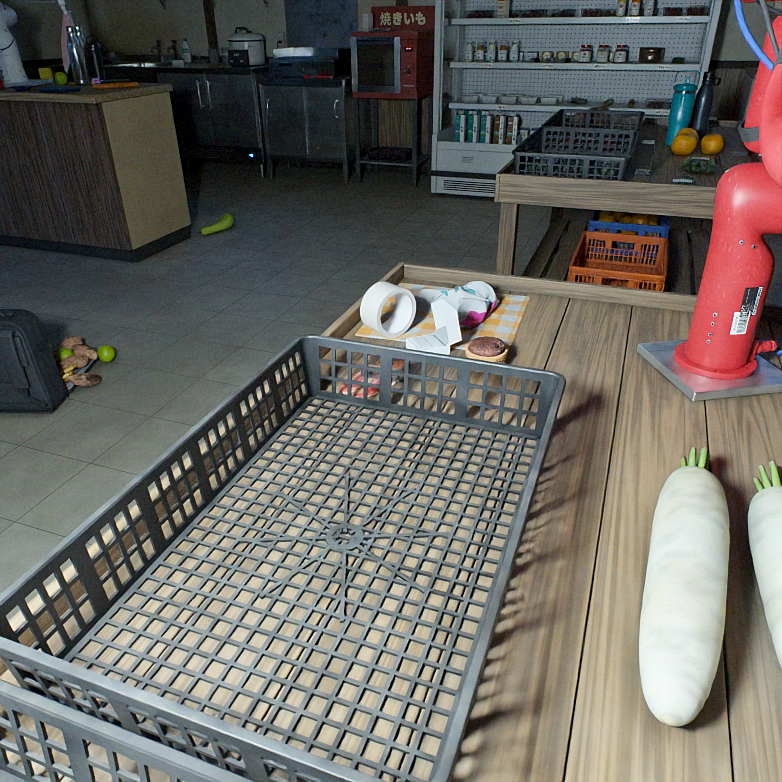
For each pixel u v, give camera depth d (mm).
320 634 633
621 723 553
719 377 1030
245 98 5406
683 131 2755
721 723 552
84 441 2220
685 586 594
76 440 2226
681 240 3388
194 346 2847
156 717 493
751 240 938
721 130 3244
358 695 575
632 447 902
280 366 936
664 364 1077
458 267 3689
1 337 2183
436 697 577
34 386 2314
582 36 4814
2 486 2012
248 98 5397
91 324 3066
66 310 3216
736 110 4734
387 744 536
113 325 3053
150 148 3775
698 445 904
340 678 590
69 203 3761
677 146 2677
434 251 3941
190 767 424
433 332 1232
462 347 1176
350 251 3961
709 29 4018
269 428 955
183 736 493
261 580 698
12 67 3767
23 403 2339
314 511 788
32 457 2143
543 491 822
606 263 3053
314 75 5215
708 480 729
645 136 3119
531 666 603
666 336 1207
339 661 610
